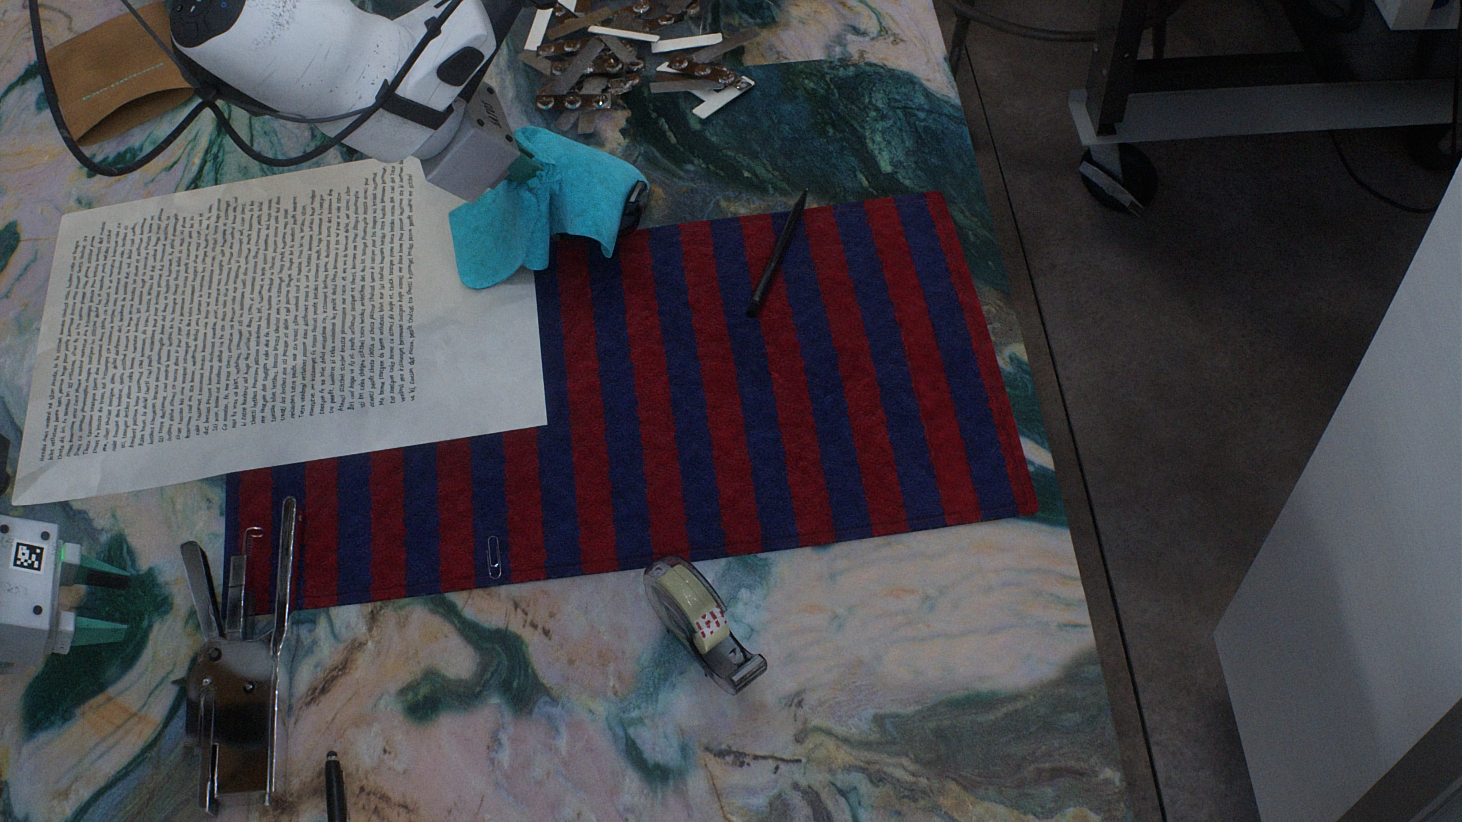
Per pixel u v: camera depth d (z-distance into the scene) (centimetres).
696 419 100.5
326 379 104.0
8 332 109.1
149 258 112.5
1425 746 102.5
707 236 110.0
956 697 88.2
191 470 100.4
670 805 85.2
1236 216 209.2
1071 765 85.2
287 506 95.5
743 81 119.0
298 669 91.3
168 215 115.2
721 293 106.7
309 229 113.2
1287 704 140.1
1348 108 199.3
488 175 97.8
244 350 106.0
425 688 90.3
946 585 92.7
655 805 85.2
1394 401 111.3
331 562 95.3
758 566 94.2
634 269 108.5
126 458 101.4
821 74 120.3
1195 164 215.5
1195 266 204.1
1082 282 203.3
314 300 108.3
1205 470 184.6
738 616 92.2
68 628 83.9
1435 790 100.9
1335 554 125.8
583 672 90.5
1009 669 89.1
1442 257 100.6
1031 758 85.6
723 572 94.0
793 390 101.5
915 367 102.1
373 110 88.0
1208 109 199.9
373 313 107.3
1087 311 200.3
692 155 115.5
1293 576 136.6
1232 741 163.2
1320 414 188.5
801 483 97.1
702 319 105.4
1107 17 183.9
